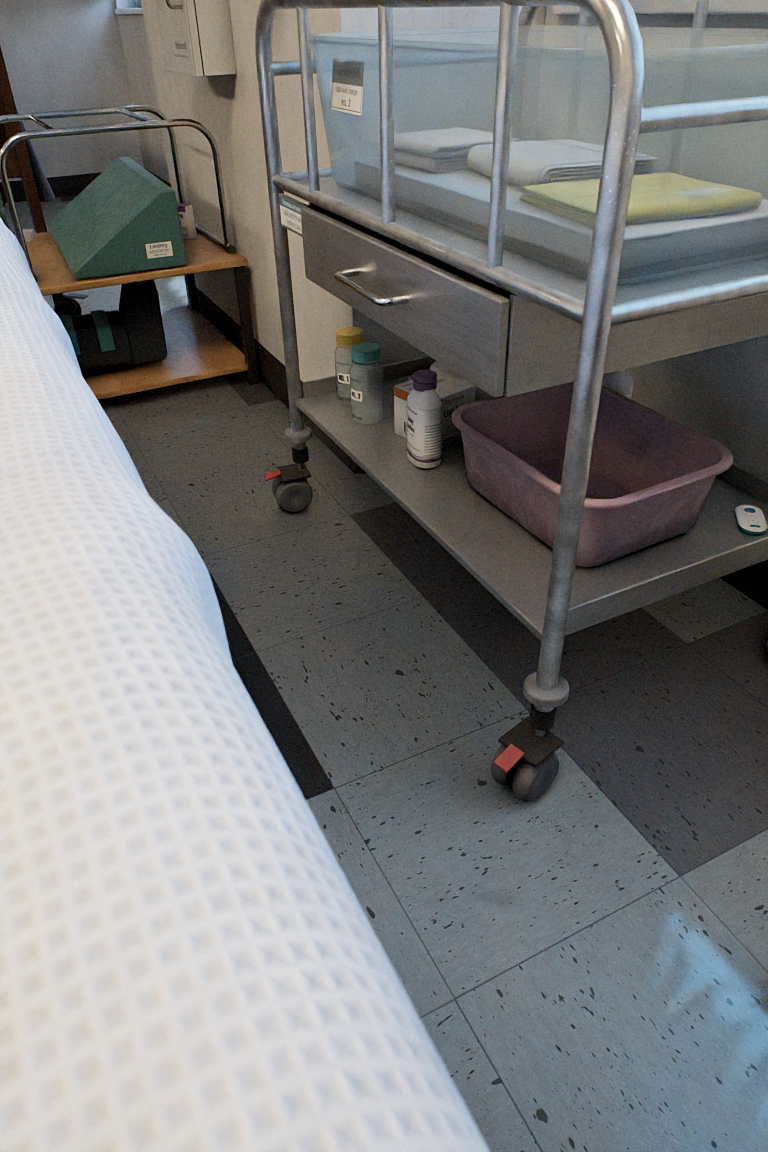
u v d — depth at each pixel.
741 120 0.645
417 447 1.230
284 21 1.436
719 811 0.995
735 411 1.275
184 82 2.065
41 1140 0.125
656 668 1.209
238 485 1.698
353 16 1.265
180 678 0.214
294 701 1.169
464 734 1.109
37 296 0.544
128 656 0.216
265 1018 0.140
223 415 1.989
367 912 0.895
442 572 1.424
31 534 0.264
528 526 1.076
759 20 1.059
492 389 0.851
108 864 0.163
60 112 2.021
